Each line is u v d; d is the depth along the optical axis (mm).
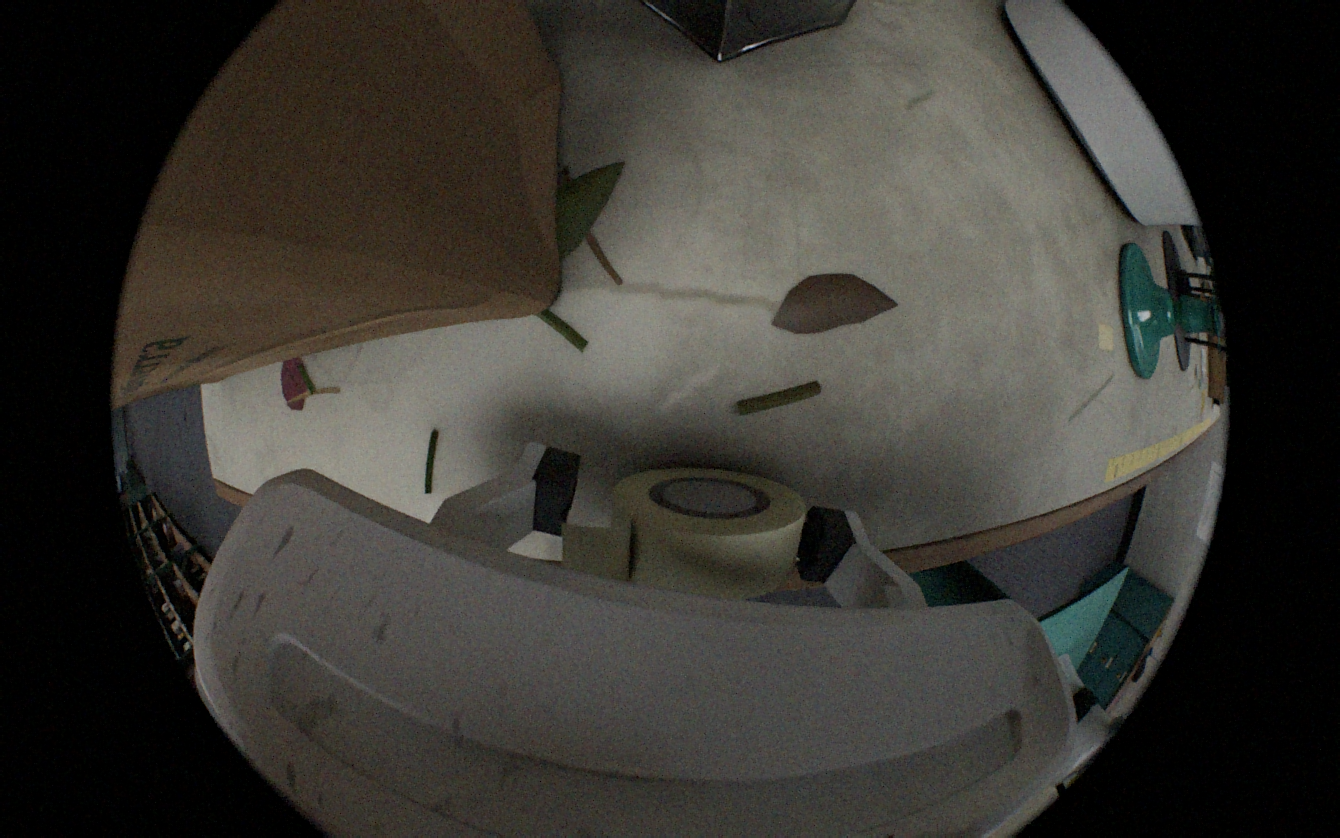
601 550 97
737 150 136
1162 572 594
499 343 146
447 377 147
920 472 151
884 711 51
